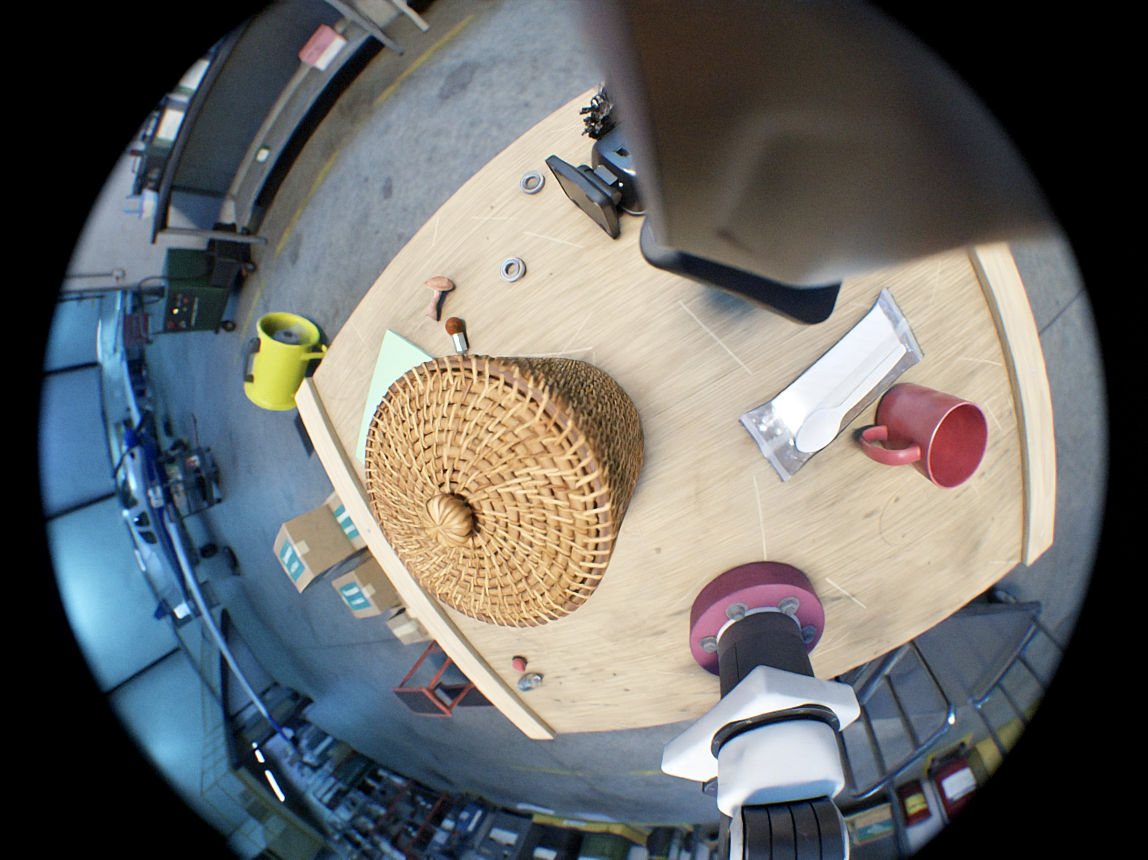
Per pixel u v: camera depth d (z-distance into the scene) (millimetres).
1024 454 174
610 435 203
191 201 1004
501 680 530
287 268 1491
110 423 4734
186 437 3505
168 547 3485
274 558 2547
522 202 322
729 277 104
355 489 499
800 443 287
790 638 252
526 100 877
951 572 247
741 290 106
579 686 477
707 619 323
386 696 2478
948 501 240
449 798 3266
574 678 475
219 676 5539
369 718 3104
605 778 1759
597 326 334
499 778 2343
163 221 742
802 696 174
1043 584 509
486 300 364
